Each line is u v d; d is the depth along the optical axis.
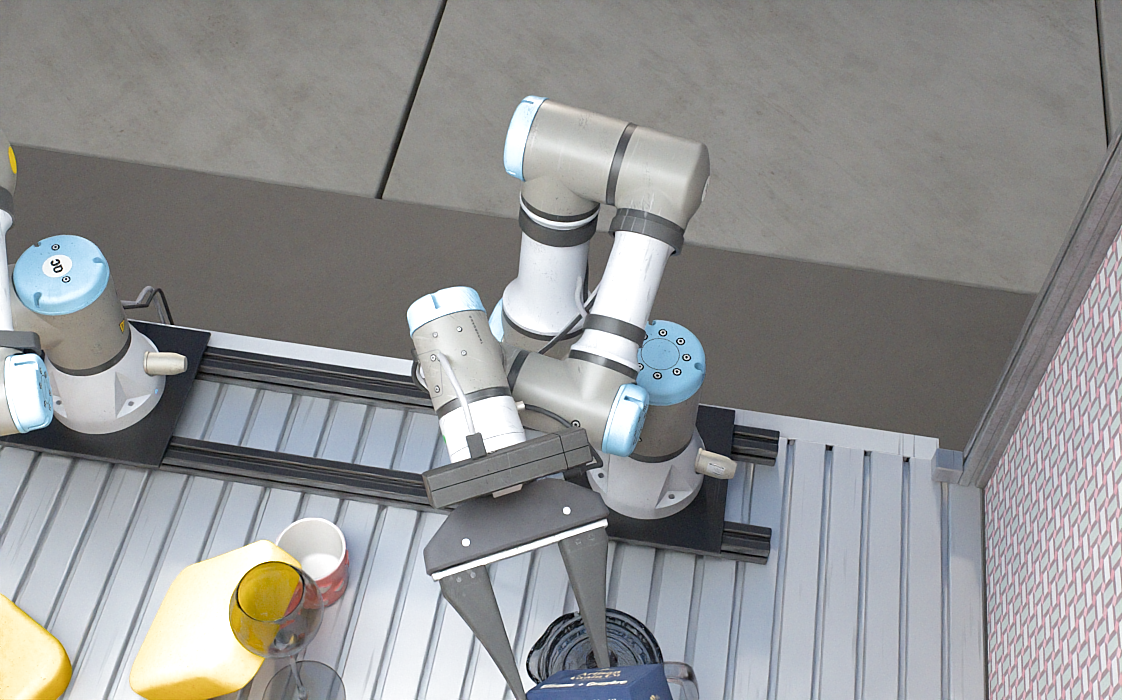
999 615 1.407
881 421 2.544
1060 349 1.324
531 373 1.182
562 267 1.296
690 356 1.341
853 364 2.618
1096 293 1.235
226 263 2.721
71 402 1.483
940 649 1.431
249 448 1.515
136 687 1.328
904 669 1.430
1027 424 1.404
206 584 1.337
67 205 2.798
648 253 1.195
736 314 2.681
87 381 1.465
